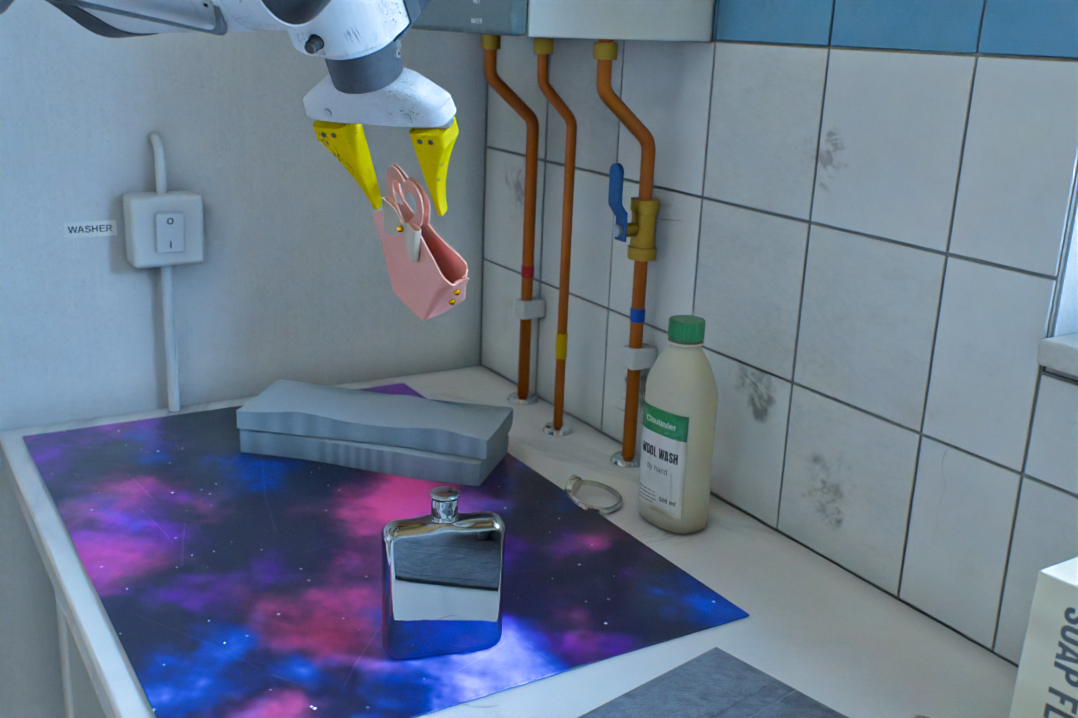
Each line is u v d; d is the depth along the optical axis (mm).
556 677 844
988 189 856
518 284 1473
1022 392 851
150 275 1327
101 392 1334
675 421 1054
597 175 1291
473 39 1459
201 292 1363
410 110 818
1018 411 856
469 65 1466
